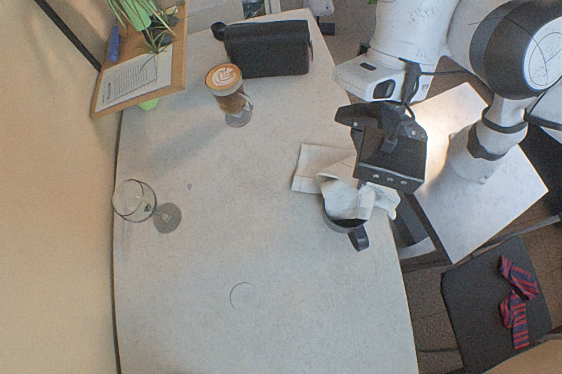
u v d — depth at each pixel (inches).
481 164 22.99
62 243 17.20
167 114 26.59
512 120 17.27
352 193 17.81
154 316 20.12
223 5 44.83
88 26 22.63
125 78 22.37
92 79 23.37
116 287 21.43
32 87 15.56
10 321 11.27
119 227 23.27
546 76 5.86
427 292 42.36
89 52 22.28
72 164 19.69
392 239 19.14
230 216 21.87
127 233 22.93
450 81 55.31
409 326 16.85
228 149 23.92
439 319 40.32
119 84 22.25
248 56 23.10
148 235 22.52
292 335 18.14
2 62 12.70
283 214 21.21
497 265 26.28
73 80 20.42
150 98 21.86
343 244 19.69
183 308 20.01
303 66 24.00
